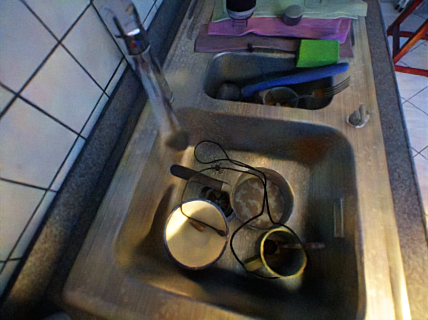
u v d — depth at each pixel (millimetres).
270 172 423
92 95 336
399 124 339
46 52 253
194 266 361
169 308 258
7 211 239
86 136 338
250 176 468
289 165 486
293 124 368
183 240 423
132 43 269
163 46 495
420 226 271
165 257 415
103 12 240
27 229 267
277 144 448
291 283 382
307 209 432
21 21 221
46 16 246
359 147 325
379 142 323
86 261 293
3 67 213
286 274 322
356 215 284
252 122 392
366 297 242
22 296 261
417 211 280
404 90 1357
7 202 238
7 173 233
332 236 331
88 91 326
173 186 485
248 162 503
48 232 285
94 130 345
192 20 524
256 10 503
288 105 500
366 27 450
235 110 383
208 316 250
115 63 377
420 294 241
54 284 287
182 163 514
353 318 241
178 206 411
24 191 254
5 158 229
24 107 239
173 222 414
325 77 420
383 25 447
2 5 203
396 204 286
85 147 332
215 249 395
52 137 279
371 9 474
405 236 268
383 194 289
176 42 487
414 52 1491
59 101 280
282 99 508
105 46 346
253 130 418
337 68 381
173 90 422
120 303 266
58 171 298
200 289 294
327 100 388
